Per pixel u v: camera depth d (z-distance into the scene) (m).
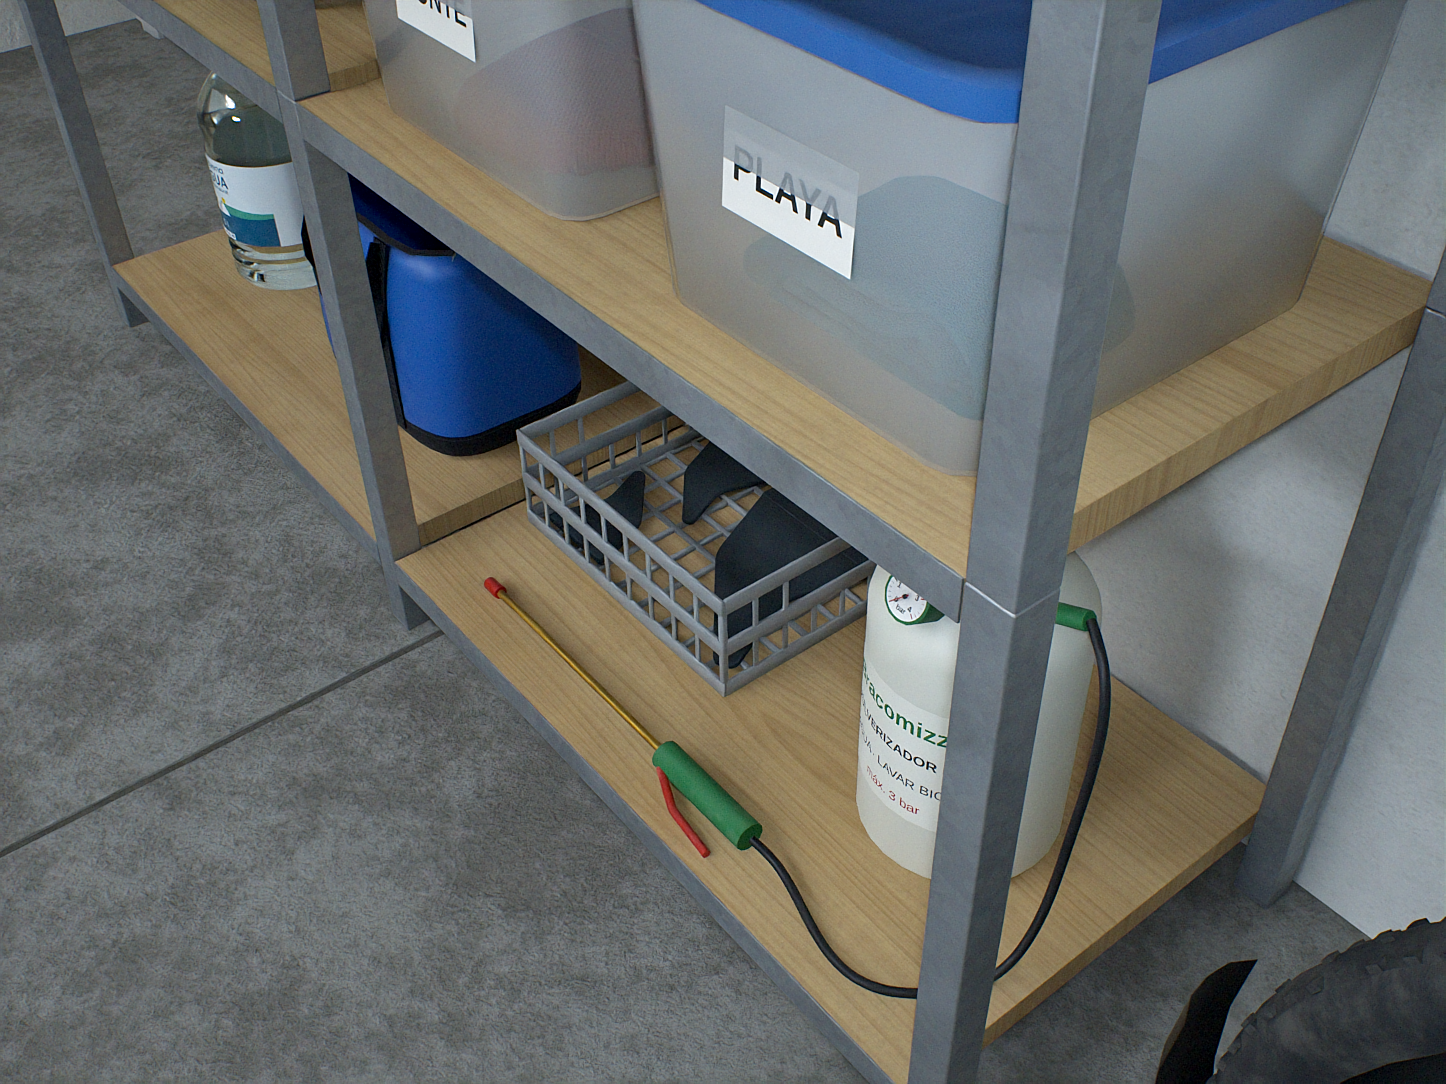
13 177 2.466
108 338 2.074
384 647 1.586
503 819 1.404
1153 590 1.320
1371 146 0.976
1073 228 0.594
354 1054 1.219
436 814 1.410
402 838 1.389
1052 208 0.596
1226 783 1.291
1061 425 0.665
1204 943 1.284
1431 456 0.988
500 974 1.274
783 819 1.270
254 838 1.392
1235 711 1.301
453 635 1.479
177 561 1.702
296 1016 1.247
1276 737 1.274
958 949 0.917
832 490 0.813
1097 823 1.260
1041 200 0.599
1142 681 1.383
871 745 1.177
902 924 1.186
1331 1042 0.673
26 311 2.134
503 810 1.412
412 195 1.103
